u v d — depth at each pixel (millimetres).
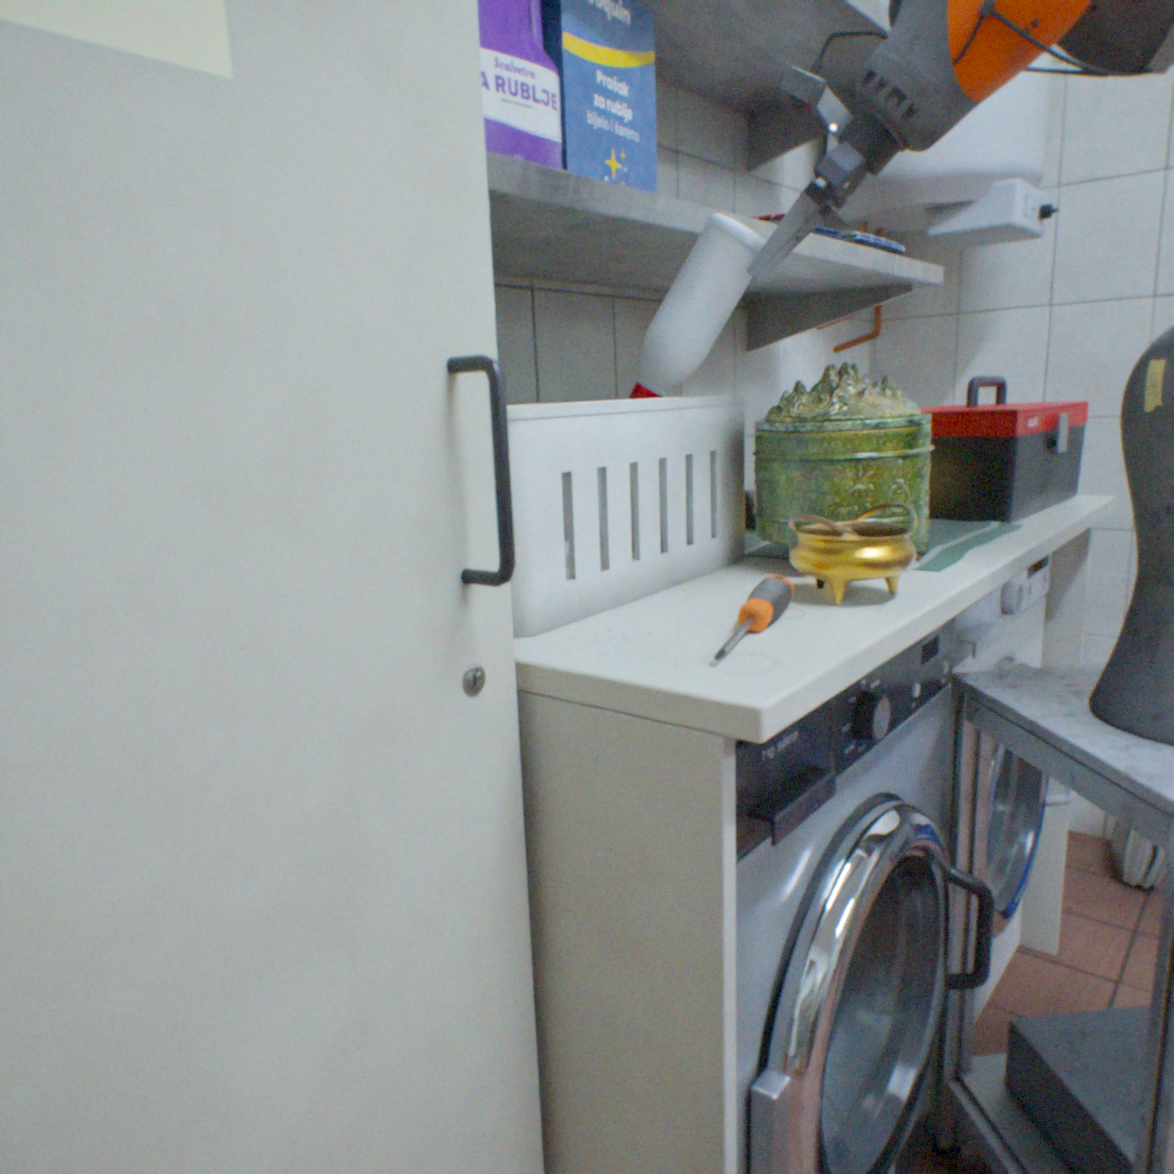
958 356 2237
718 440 1043
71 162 439
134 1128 517
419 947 678
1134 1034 1217
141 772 498
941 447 1347
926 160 1754
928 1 808
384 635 621
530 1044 797
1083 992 1691
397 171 588
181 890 524
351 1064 638
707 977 684
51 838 465
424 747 661
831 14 1298
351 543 591
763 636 781
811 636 774
